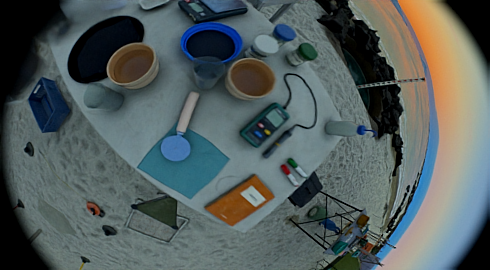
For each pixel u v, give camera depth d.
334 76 1.561
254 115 0.424
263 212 0.497
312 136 0.529
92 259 0.558
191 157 0.370
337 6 1.885
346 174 1.971
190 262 1.161
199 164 0.382
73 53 0.144
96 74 0.215
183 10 0.257
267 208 0.500
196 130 0.366
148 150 0.321
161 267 1.008
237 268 1.467
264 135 0.413
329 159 1.704
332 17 1.322
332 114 0.563
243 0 0.328
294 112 0.479
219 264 1.329
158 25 0.255
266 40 0.298
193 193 0.384
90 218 0.673
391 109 2.552
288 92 0.458
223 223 0.438
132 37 0.233
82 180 0.661
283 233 1.636
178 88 0.329
